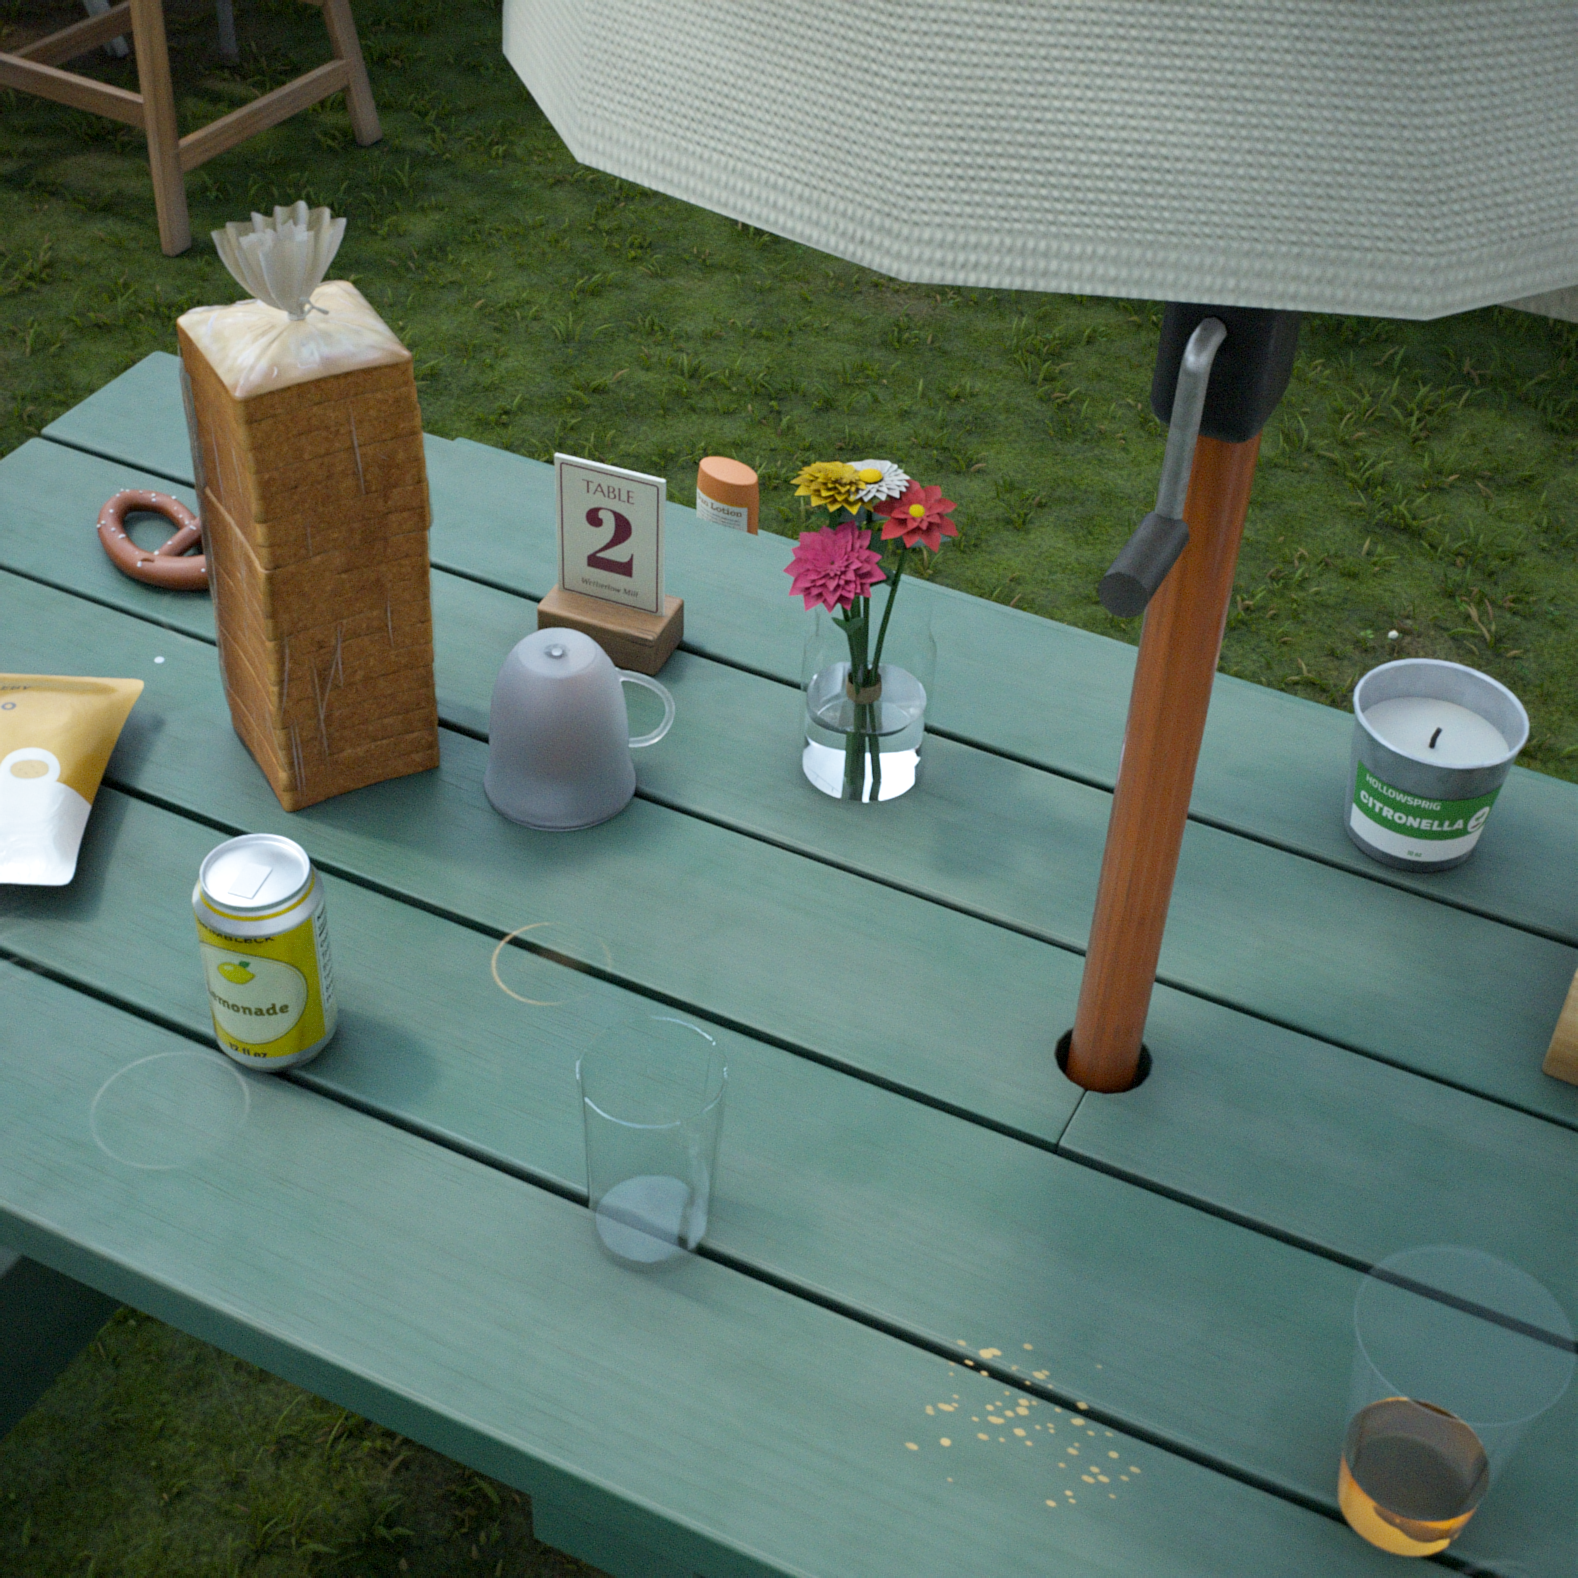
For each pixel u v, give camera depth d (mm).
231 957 1182
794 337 3410
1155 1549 1046
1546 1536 1058
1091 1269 1167
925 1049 1278
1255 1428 1098
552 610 1521
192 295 3389
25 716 1392
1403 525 3085
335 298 1310
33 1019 1266
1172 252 521
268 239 1237
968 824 1424
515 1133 1219
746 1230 1177
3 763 1357
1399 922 1372
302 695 1359
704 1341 1123
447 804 1418
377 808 1412
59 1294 1610
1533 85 487
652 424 3209
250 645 1369
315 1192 1183
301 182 3720
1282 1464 1083
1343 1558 1046
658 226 3648
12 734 1376
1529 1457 1091
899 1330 1138
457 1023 1278
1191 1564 1041
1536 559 3048
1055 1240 1180
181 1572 1851
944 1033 1288
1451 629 2918
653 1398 1097
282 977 1193
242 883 1180
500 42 4192
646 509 1471
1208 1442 1091
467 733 1477
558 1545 1114
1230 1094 1262
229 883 1181
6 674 1458
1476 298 515
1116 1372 1119
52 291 3428
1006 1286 1156
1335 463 3208
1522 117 492
